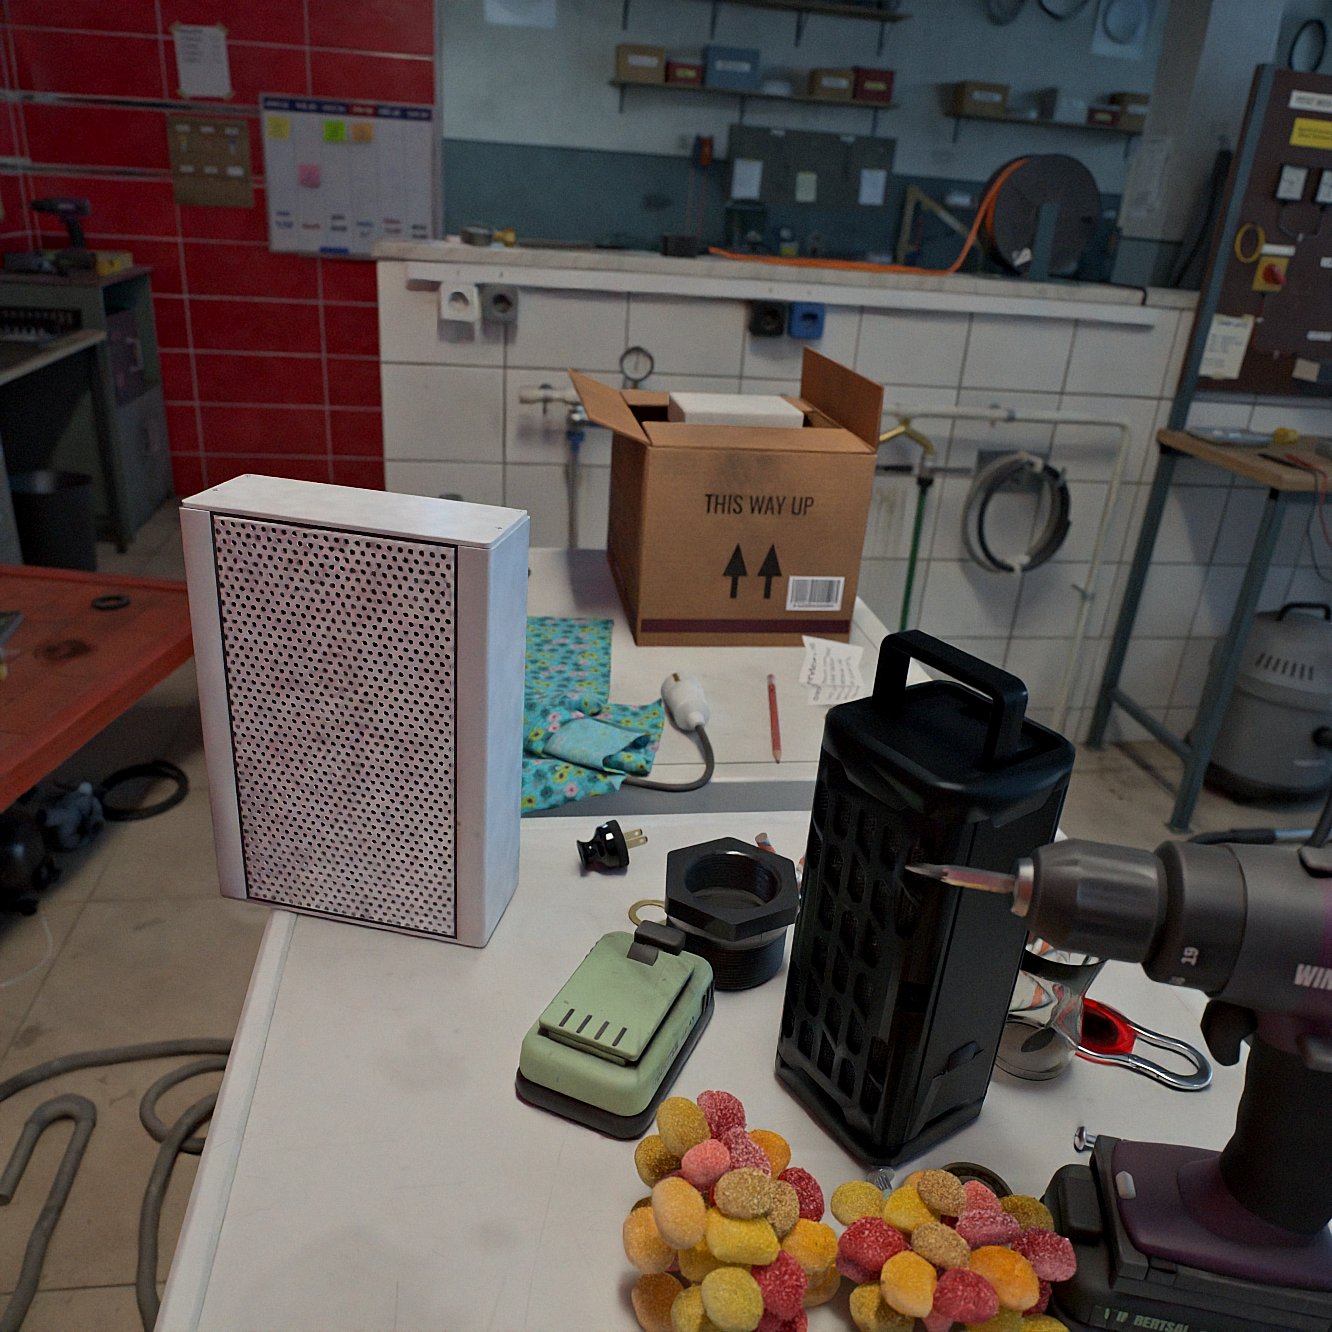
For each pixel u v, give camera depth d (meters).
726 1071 0.582
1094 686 2.799
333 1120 0.533
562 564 1.330
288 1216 0.481
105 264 3.557
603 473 2.354
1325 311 2.427
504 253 2.126
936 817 0.442
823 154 8.544
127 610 2.181
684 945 0.640
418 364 2.199
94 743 2.507
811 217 8.749
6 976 1.782
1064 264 2.361
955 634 2.666
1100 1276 0.441
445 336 2.182
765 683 1.048
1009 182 2.266
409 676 0.609
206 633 0.604
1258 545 2.207
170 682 2.824
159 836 2.184
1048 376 2.422
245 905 2.002
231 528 0.575
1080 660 2.758
